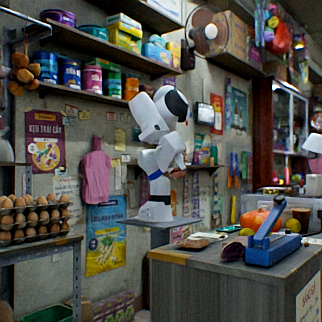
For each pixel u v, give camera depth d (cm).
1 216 124.1
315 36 496.6
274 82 417.9
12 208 121.0
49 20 169.5
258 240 105.1
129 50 225.4
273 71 428.4
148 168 183.7
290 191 176.2
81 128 213.2
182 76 302.3
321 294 129.2
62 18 177.7
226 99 362.8
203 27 282.6
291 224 153.4
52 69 181.7
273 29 349.2
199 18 277.8
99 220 224.4
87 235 216.4
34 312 185.2
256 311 99.8
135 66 243.6
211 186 342.7
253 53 372.9
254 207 184.3
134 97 119.4
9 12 141.6
